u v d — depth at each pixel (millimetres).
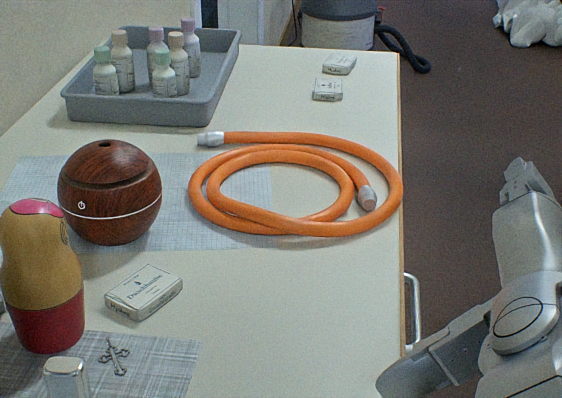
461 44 3918
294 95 1063
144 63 1157
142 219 702
